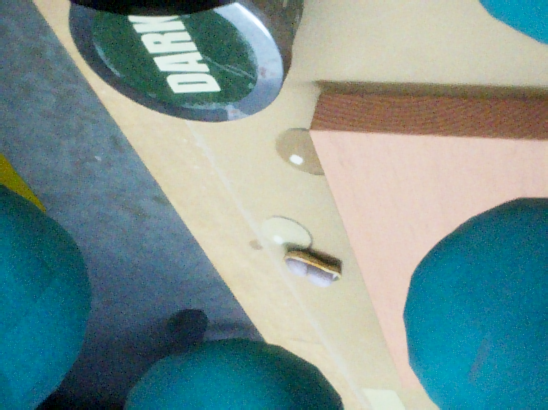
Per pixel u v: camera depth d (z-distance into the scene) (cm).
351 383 91.3
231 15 55.5
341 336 86.1
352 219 69.9
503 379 10.1
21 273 9.8
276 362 11.3
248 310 86.5
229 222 78.1
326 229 75.9
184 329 279.7
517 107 62.0
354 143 64.3
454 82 62.5
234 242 79.8
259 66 57.8
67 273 10.2
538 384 9.9
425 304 10.5
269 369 11.2
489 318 10.1
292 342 88.7
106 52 59.7
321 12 60.8
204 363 11.3
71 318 10.2
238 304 275.6
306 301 83.4
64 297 10.1
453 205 66.5
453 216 67.3
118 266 275.1
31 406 10.4
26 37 218.0
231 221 77.9
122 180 247.0
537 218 10.4
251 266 81.7
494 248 10.3
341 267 79.0
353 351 87.4
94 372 322.9
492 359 10.1
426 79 62.8
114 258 272.7
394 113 63.7
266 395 11.0
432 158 63.7
